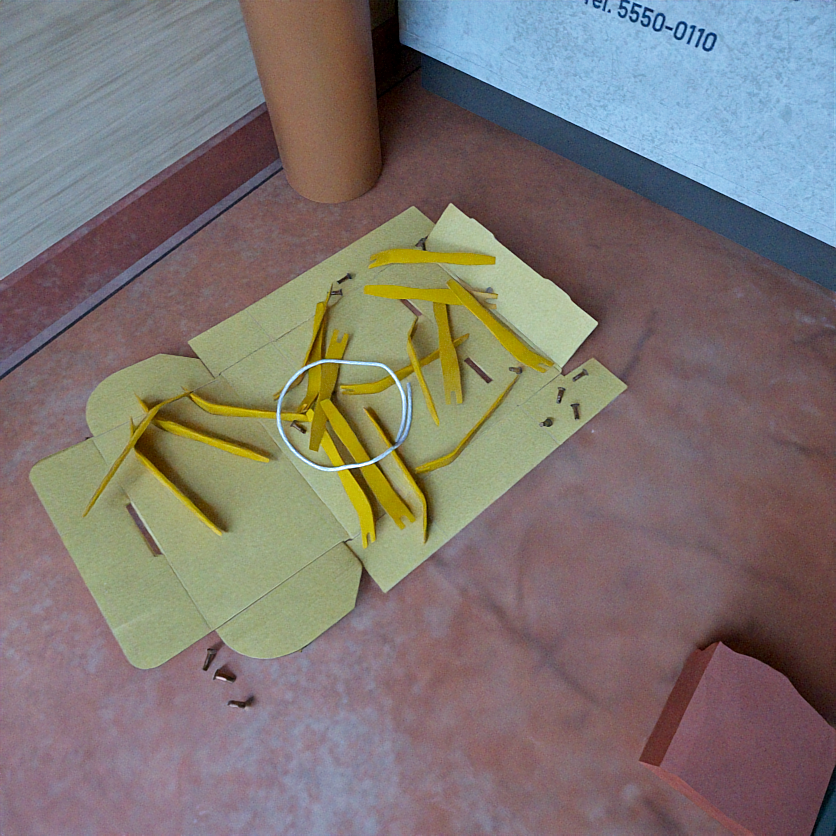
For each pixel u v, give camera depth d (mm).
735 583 565
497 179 842
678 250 773
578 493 612
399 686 526
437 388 672
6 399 676
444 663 535
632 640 542
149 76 653
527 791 486
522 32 730
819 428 644
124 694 526
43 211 647
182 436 625
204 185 791
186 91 700
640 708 515
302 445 638
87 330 722
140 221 743
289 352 699
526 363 677
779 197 667
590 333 710
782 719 462
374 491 606
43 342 714
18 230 637
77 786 492
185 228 804
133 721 515
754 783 441
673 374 680
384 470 625
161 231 778
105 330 722
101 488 543
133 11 600
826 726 458
